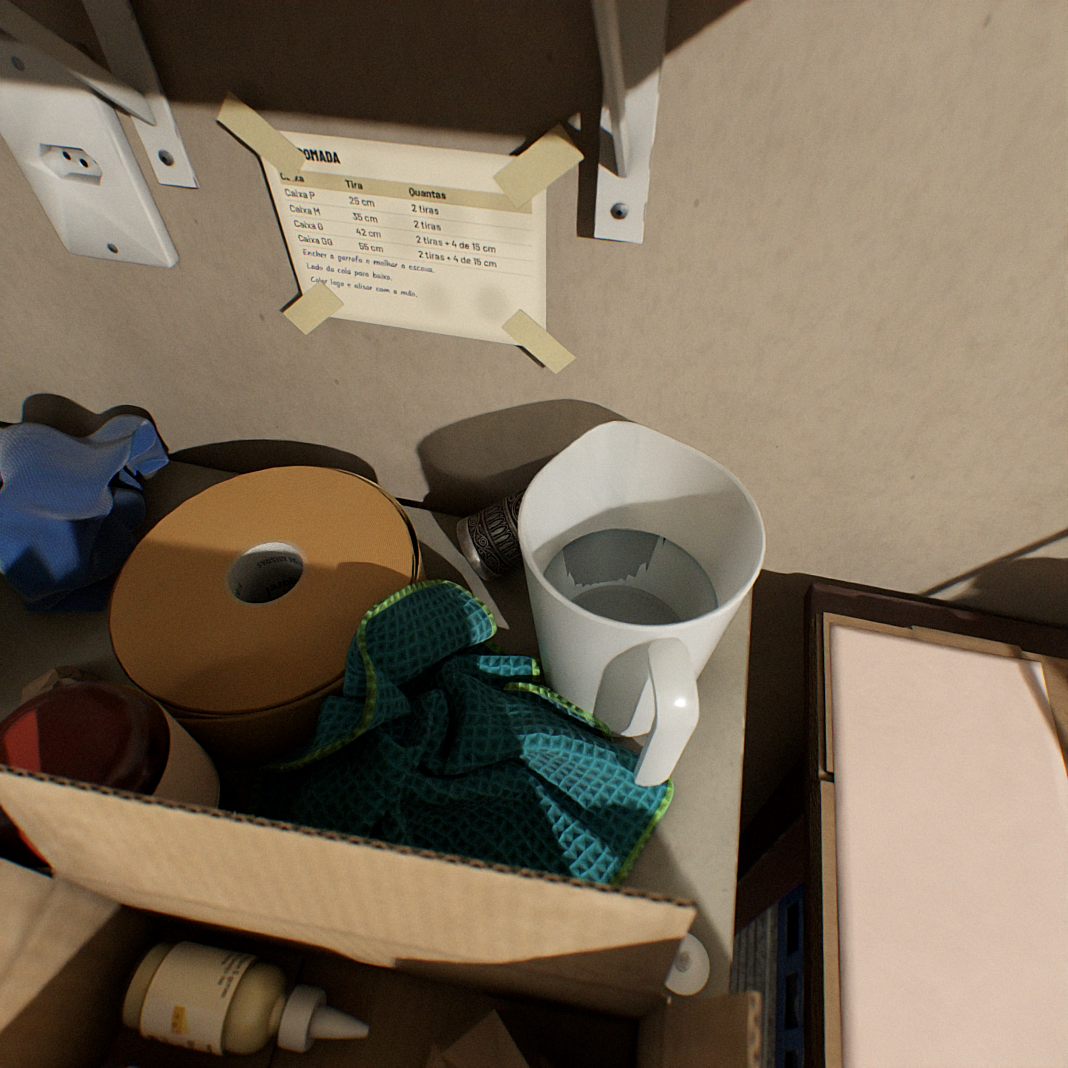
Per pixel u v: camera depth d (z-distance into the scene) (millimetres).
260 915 263
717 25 275
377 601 402
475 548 463
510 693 419
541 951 237
